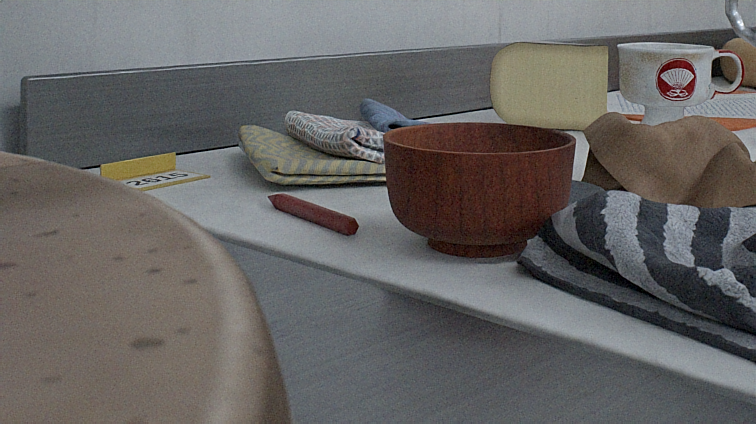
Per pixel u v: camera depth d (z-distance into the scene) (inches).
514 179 22.88
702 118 31.84
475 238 23.13
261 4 40.76
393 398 16.15
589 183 29.49
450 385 16.67
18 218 10.61
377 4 45.63
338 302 20.66
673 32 63.52
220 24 39.31
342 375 17.02
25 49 33.68
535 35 54.66
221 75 37.91
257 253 24.11
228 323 7.52
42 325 7.49
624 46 41.15
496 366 17.48
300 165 30.61
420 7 47.76
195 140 37.16
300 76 40.75
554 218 22.77
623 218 21.73
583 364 17.65
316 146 33.32
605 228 21.32
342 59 42.43
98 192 11.83
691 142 30.86
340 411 15.67
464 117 46.74
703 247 22.49
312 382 16.73
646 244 21.35
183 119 36.75
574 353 18.14
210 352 6.96
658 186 29.12
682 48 43.09
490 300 20.90
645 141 29.24
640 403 16.15
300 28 42.31
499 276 22.53
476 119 46.17
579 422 15.43
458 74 48.05
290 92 40.40
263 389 6.68
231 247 24.61
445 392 16.40
